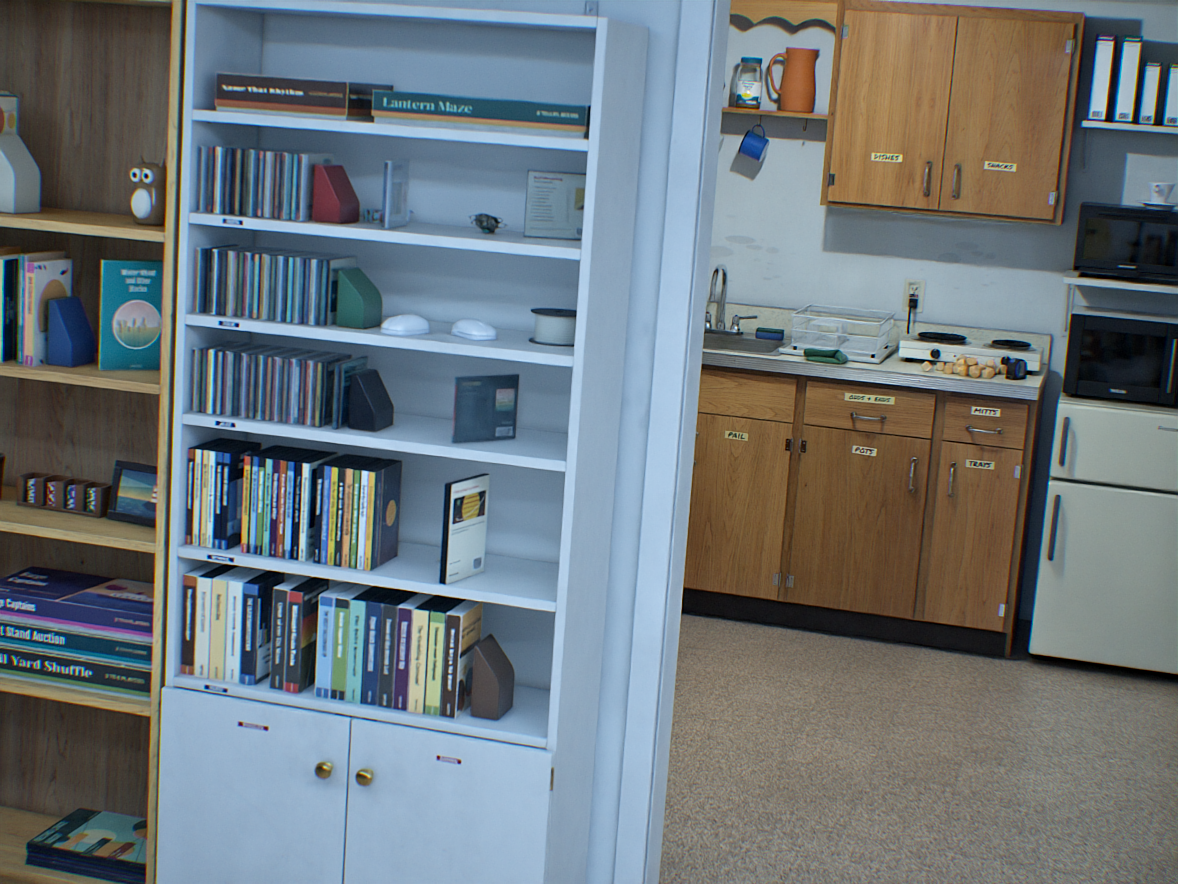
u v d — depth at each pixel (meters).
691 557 6.330
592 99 3.266
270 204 3.492
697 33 3.494
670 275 3.579
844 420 6.115
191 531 3.643
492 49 3.594
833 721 5.399
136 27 3.793
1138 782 5.067
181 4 3.453
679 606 3.796
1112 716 5.626
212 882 3.699
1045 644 6.084
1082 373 6.082
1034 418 5.965
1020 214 6.139
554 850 3.545
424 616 3.527
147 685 3.722
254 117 3.447
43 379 3.653
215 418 3.563
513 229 3.638
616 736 3.768
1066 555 6.022
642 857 3.778
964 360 6.049
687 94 3.517
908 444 6.069
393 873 3.584
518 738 3.490
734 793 4.778
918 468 6.072
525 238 3.468
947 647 6.221
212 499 3.619
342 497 3.541
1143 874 4.437
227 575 3.670
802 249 6.681
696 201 3.546
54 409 3.979
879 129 6.223
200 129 3.518
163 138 3.813
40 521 3.749
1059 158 6.088
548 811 3.478
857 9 6.202
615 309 3.513
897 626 6.256
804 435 6.159
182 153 3.496
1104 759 5.234
